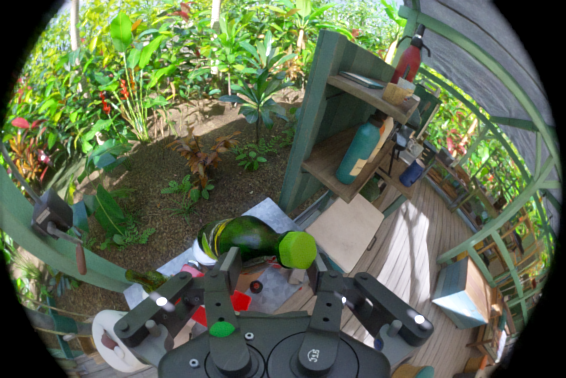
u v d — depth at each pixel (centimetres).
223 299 6.0
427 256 155.3
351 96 61.0
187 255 54.6
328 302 5.9
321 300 6.0
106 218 109.5
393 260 150.8
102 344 7.8
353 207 107.0
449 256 130.8
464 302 71.5
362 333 99.8
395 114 28.0
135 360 9.6
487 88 67.2
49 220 10.5
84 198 89.3
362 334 99.2
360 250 86.8
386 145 80.6
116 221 116.7
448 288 98.8
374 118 37.3
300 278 53.5
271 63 169.2
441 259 142.3
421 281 132.7
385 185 170.9
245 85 183.3
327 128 65.6
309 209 179.3
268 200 77.0
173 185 187.2
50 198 10.9
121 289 40.1
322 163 59.6
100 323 10.7
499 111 74.9
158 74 189.7
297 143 55.3
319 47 31.5
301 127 50.4
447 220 203.4
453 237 179.6
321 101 40.7
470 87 110.4
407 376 47.2
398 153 116.7
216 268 9.8
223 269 9.2
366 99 31.4
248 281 52.5
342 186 53.5
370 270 142.4
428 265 146.6
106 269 33.7
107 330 10.5
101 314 12.2
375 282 7.3
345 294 7.9
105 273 31.8
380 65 59.6
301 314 5.9
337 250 85.6
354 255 84.5
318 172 56.1
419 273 139.8
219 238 15.1
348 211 104.2
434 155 236.8
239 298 30.3
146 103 170.4
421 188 245.9
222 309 5.3
